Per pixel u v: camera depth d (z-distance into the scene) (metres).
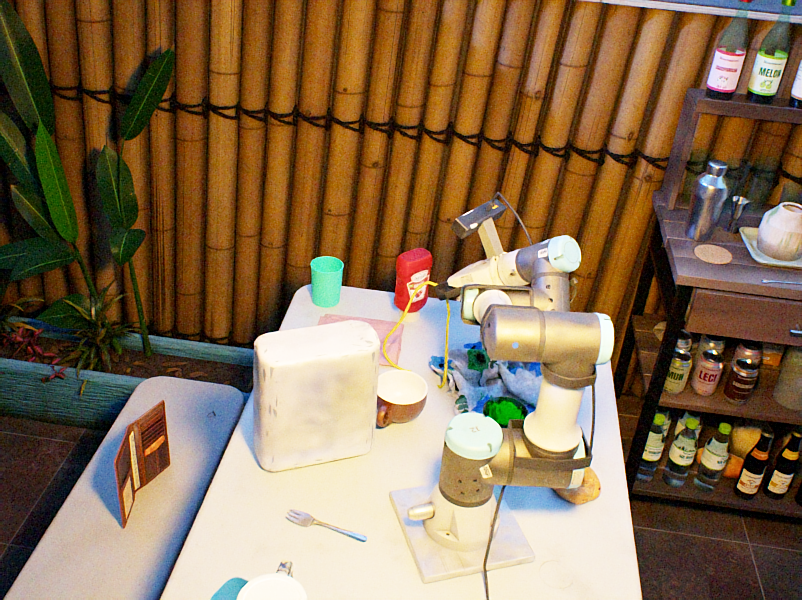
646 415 2.280
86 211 2.770
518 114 2.404
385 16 2.295
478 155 2.489
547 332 1.200
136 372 2.649
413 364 1.842
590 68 2.330
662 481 2.455
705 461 2.379
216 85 2.462
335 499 1.497
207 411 2.117
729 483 2.468
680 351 2.249
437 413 1.711
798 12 2.214
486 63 2.330
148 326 2.967
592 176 2.467
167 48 2.438
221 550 1.386
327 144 2.548
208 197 2.669
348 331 1.496
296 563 1.375
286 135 2.520
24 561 2.234
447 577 1.365
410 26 2.312
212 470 1.955
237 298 2.843
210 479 1.940
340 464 1.570
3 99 2.571
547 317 1.212
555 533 1.468
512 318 1.206
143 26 2.428
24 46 2.294
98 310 2.615
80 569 1.696
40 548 1.732
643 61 2.270
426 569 1.363
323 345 1.457
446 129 2.455
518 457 1.317
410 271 1.889
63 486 2.462
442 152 2.498
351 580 1.354
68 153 2.641
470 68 2.344
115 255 2.416
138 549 1.747
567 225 2.546
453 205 2.561
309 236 2.689
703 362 2.231
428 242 2.664
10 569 2.210
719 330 2.085
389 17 2.294
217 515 1.447
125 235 2.436
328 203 2.615
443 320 1.992
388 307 2.022
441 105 2.405
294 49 2.387
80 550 1.735
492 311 1.226
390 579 1.362
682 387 2.253
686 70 2.267
